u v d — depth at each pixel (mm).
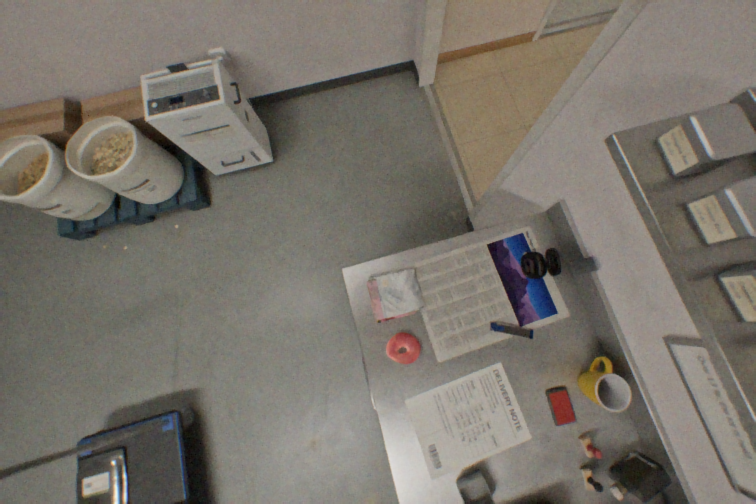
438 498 803
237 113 1493
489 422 843
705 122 382
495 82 2107
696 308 392
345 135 2009
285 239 1847
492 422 843
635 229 690
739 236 365
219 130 1530
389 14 1699
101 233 1851
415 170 1954
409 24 1793
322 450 1589
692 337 625
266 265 1810
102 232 1852
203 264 1810
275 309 1752
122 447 1421
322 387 1658
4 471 852
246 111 1644
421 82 2061
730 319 384
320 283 1787
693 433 686
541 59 2152
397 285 912
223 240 1844
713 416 621
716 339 380
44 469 1565
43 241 1838
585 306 913
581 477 815
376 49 1894
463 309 914
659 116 570
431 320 906
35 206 1496
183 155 1829
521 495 805
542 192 1006
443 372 874
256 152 1780
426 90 2087
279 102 2064
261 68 1797
